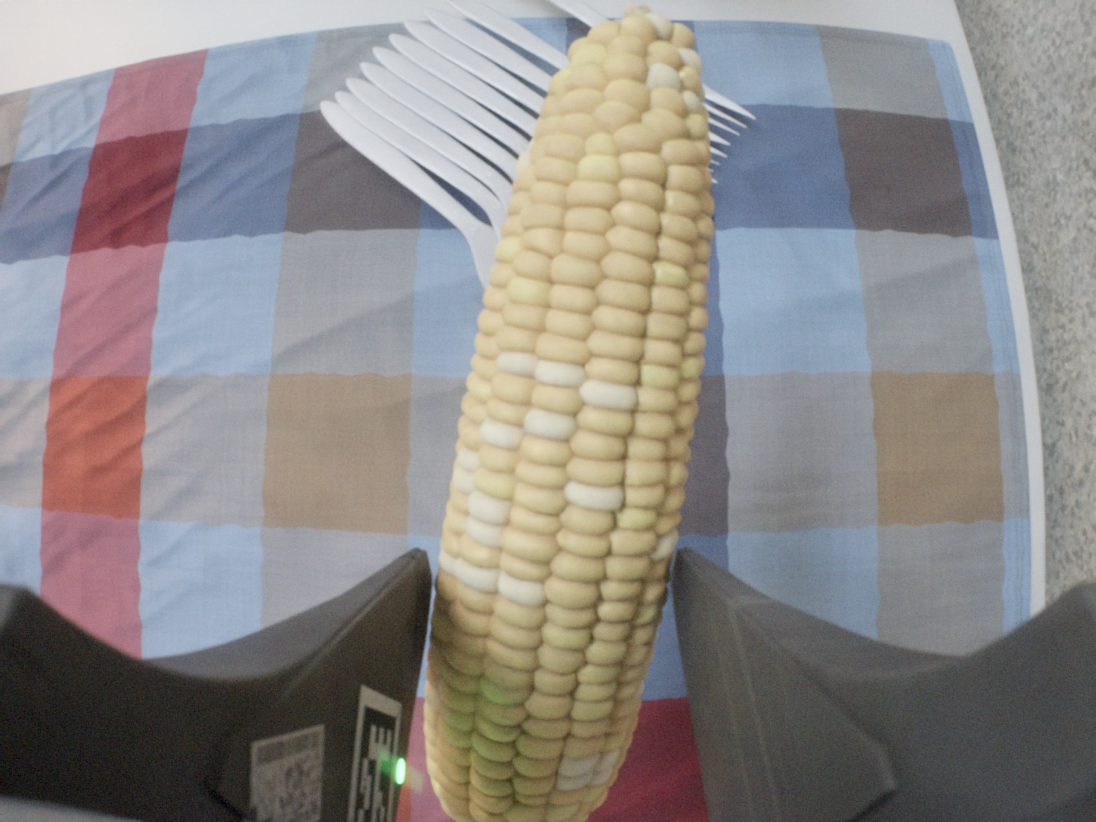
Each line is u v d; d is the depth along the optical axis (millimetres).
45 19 352
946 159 312
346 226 317
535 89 324
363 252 315
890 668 64
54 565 298
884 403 296
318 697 78
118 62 342
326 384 306
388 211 317
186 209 323
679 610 138
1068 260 284
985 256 304
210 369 309
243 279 315
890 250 306
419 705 284
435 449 300
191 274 317
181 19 344
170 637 292
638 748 279
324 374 307
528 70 304
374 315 310
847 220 309
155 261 319
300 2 341
